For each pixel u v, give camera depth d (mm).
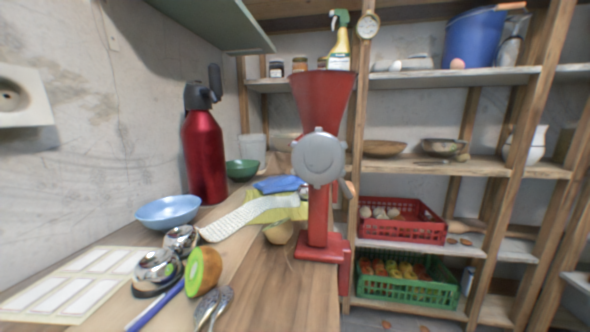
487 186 1110
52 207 290
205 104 431
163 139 484
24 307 220
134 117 409
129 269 274
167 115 494
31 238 270
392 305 1032
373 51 1050
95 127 341
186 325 201
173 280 247
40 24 272
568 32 899
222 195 482
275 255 302
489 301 1049
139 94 419
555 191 783
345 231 1052
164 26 476
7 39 244
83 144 325
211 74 452
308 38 1087
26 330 198
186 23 516
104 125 355
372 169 854
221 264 241
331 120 240
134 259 294
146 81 434
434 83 886
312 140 209
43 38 275
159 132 472
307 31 1067
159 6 437
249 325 200
